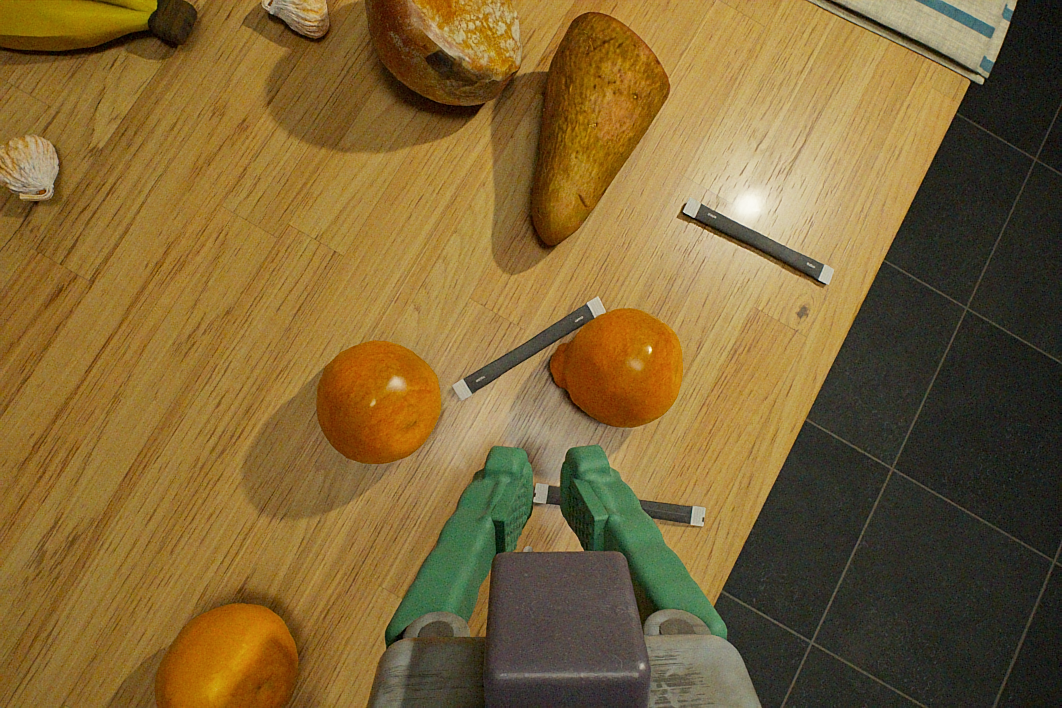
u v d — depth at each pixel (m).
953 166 1.420
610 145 0.375
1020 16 1.477
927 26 0.448
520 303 0.411
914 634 1.294
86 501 0.377
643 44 0.361
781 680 1.262
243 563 0.380
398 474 0.393
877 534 1.311
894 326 1.366
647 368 0.341
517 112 0.426
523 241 0.416
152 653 0.370
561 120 0.374
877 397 1.345
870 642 1.285
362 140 0.415
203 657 0.313
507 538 0.219
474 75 0.363
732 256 0.426
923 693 1.281
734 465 0.410
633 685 0.115
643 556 0.197
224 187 0.405
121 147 0.402
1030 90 1.457
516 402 0.404
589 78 0.365
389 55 0.358
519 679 0.115
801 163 0.438
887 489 1.324
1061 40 1.478
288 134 0.412
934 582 1.309
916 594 1.303
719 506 0.406
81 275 0.392
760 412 0.415
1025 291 1.399
